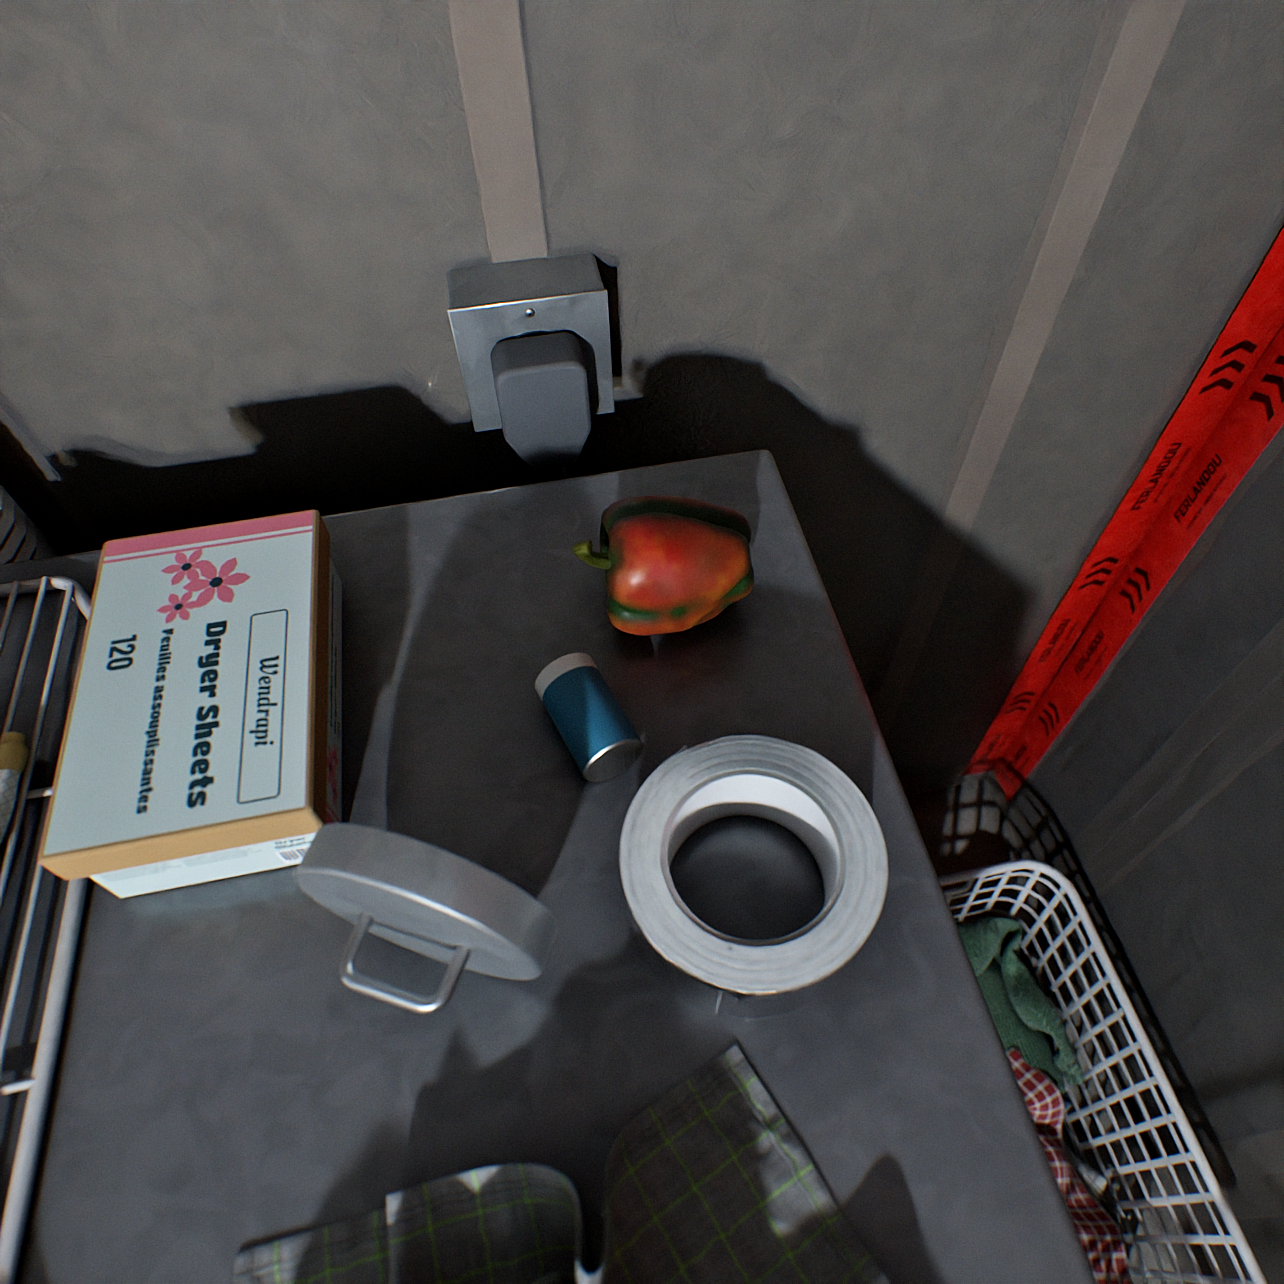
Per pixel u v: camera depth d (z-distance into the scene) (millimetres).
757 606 537
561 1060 393
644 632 497
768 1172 367
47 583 538
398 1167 370
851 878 392
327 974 415
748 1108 381
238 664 441
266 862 435
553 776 473
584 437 622
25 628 529
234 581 471
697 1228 356
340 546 565
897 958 418
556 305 578
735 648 520
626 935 425
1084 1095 1263
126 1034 400
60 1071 391
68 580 540
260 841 408
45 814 461
